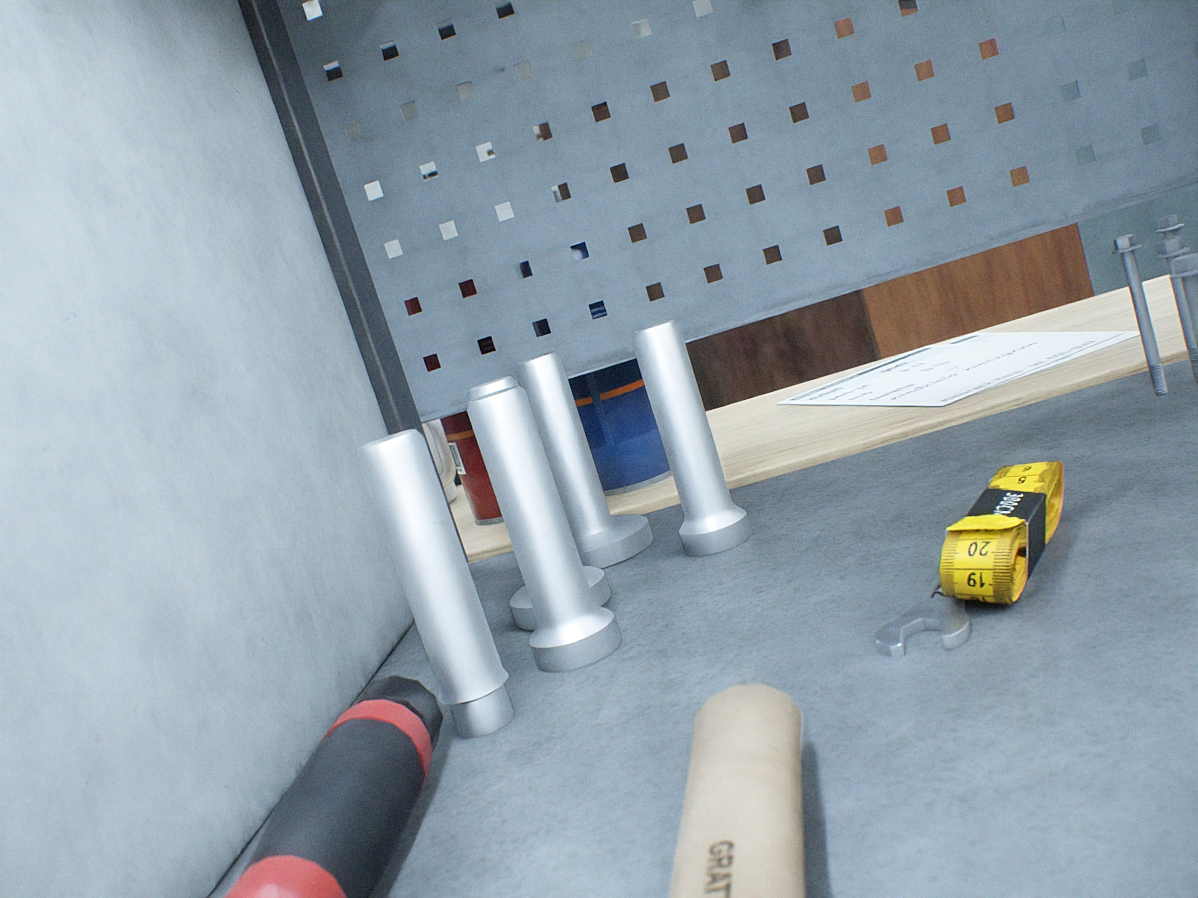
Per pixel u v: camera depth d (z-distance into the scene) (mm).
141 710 327
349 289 605
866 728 309
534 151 685
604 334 703
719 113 669
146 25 463
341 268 603
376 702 357
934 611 362
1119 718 273
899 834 254
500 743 381
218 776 357
